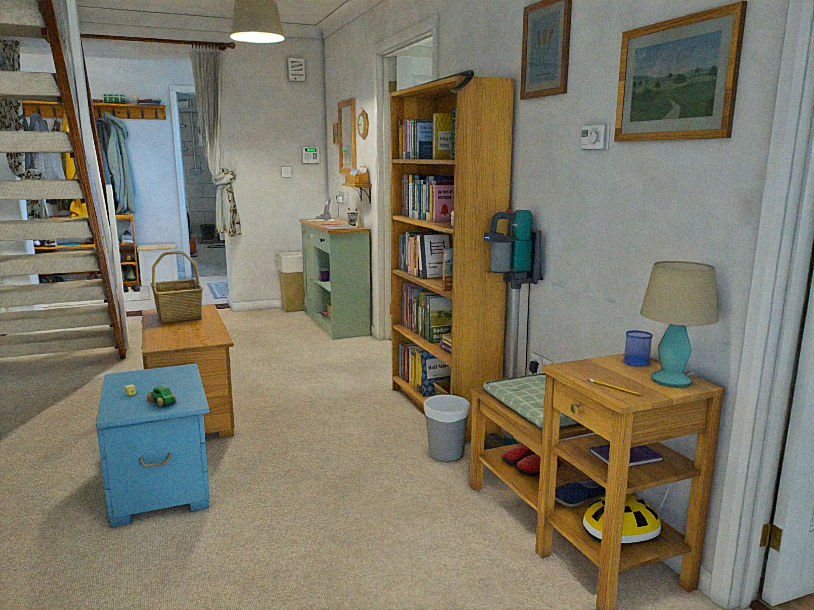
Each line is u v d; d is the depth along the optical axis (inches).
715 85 69.35
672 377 71.95
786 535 72.53
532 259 105.80
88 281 146.03
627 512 82.20
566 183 96.16
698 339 75.28
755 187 66.42
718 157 70.34
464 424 110.11
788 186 62.95
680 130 74.41
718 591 75.11
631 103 81.38
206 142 200.81
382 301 181.70
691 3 71.87
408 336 132.73
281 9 183.43
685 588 77.84
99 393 142.61
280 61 206.56
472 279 111.13
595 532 76.84
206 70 194.07
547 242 102.16
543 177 101.56
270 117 209.26
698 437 73.76
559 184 97.81
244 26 145.54
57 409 133.56
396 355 142.91
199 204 408.81
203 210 410.57
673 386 71.50
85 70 125.66
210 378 116.40
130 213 258.44
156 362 112.06
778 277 65.00
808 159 62.45
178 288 140.51
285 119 211.24
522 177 107.20
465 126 104.14
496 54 111.32
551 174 99.50
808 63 60.01
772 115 63.93
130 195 256.35
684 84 73.25
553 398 78.25
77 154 103.14
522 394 91.14
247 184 211.18
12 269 125.92
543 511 82.44
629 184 83.68
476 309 112.82
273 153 212.17
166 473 92.07
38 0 82.45
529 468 92.72
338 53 196.46
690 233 74.95
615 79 84.34
